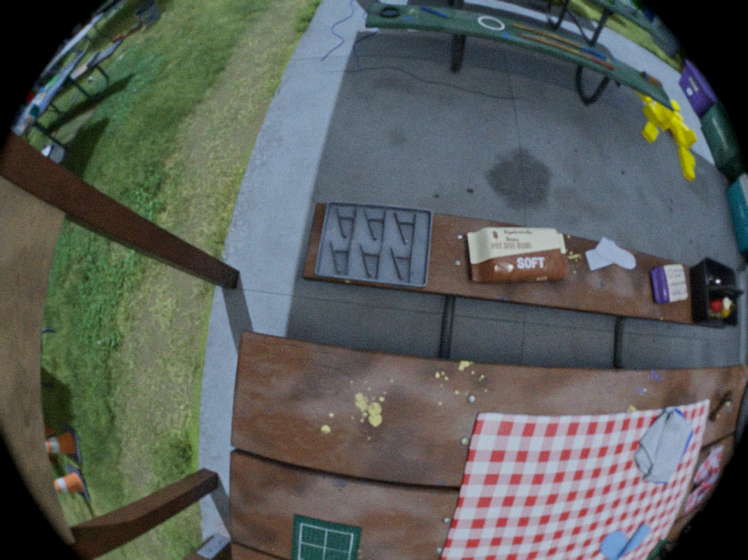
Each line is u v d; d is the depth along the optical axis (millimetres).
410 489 492
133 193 1555
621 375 488
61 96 2261
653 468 406
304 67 1633
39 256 396
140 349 1391
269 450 523
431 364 530
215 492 1217
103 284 1447
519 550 436
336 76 1590
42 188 361
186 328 1387
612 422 470
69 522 1173
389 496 491
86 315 1435
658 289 769
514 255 772
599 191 1334
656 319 780
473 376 520
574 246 851
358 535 475
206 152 1576
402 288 876
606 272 826
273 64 1681
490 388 513
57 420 1348
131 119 1733
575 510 440
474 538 452
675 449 397
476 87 1504
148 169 1599
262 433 530
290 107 1568
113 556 1117
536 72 1511
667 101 939
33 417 343
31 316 379
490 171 1396
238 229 1446
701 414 425
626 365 1166
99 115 1862
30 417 332
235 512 500
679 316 765
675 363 1122
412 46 1606
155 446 1287
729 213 1207
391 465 502
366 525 482
